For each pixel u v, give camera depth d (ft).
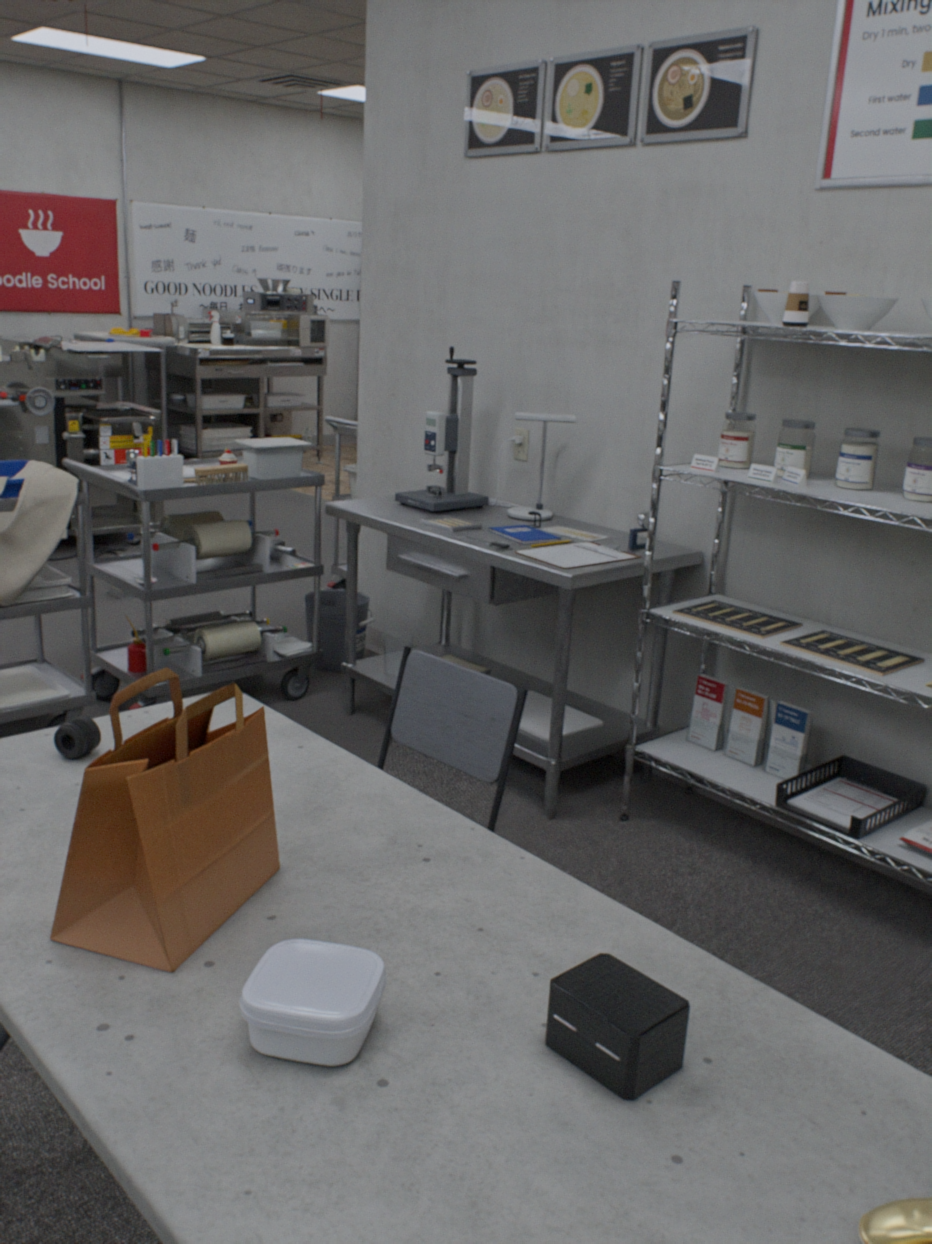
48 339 20.461
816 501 10.552
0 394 19.429
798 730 10.379
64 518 11.578
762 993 4.556
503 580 11.288
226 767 4.814
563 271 12.473
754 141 10.465
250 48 24.350
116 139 29.482
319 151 33.479
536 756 11.254
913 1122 3.876
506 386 13.425
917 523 9.843
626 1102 3.905
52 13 21.926
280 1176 3.511
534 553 11.017
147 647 12.542
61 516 11.571
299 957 4.249
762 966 9.013
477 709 7.622
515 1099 3.894
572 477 12.845
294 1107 3.806
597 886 10.106
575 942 4.850
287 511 25.637
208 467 12.671
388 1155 3.617
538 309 12.844
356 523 12.708
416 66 13.752
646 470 12.021
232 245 32.331
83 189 29.238
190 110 30.596
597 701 12.794
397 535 12.172
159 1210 3.371
